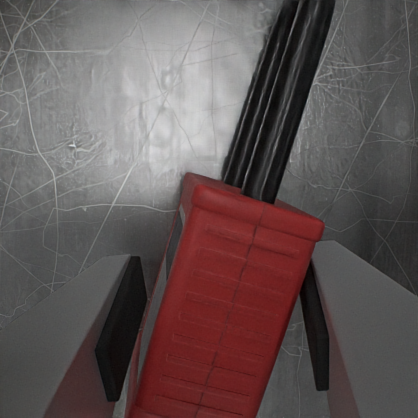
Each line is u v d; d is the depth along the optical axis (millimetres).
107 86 118
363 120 125
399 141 127
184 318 87
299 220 86
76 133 119
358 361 66
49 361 72
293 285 88
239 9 118
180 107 120
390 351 67
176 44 118
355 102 124
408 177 129
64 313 87
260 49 120
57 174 120
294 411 137
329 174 127
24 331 81
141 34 117
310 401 137
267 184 89
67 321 84
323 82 123
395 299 81
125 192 123
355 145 126
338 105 124
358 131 126
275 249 86
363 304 80
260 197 89
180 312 87
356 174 127
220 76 120
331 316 78
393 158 128
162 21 116
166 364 88
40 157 119
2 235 121
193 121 121
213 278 86
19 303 125
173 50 118
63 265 124
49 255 123
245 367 90
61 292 95
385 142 127
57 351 75
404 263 133
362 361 66
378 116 125
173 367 88
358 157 127
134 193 123
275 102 87
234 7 117
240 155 114
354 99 124
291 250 86
